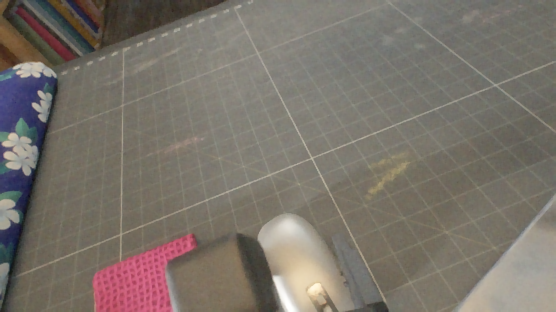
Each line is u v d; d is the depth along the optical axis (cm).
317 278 22.7
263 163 33.3
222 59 46.6
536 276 21.0
